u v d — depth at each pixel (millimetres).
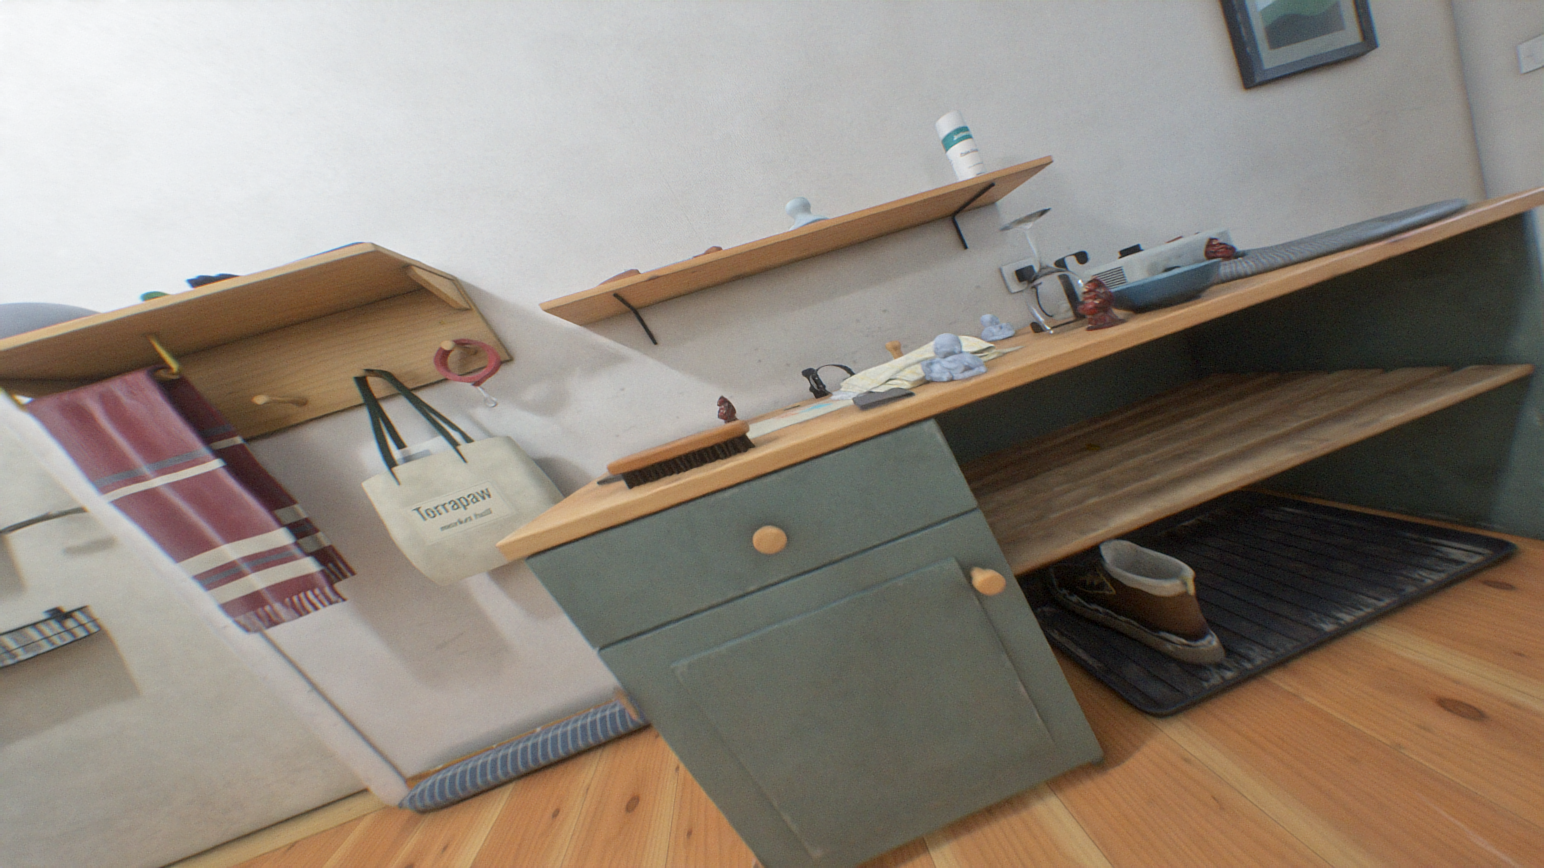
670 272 693
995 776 517
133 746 888
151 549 776
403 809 890
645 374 871
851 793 490
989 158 911
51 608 833
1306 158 1021
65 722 864
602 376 860
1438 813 429
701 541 427
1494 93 1032
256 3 701
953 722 497
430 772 914
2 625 825
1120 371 989
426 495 753
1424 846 411
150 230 722
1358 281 703
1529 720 475
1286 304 802
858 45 842
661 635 435
